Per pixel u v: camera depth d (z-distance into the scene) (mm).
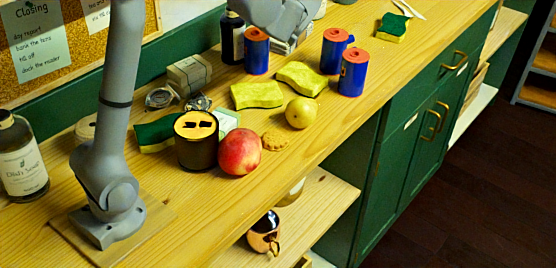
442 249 2037
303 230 1418
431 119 1733
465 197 2247
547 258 2033
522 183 2327
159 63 1205
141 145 1018
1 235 877
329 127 1121
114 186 787
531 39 3261
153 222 896
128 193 802
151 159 1024
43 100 1002
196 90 1191
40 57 962
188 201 948
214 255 883
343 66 1162
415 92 1444
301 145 1074
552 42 2740
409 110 1477
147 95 1139
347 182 1559
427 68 1431
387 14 1451
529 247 2067
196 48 1285
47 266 836
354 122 1139
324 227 1429
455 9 1546
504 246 2064
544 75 2855
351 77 1164
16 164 867
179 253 864
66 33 983
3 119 834
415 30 1446
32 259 845
